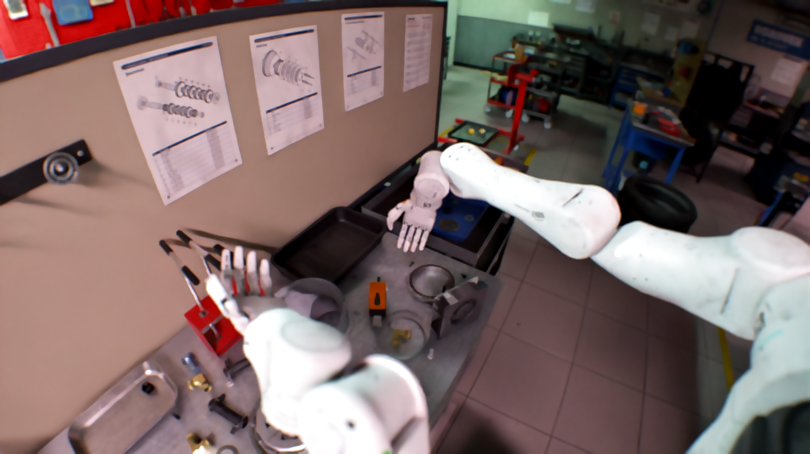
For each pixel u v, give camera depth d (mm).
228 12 545
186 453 484
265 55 668
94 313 508
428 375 657
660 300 1907
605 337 1705
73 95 376
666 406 1330
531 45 5777
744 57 4064
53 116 361
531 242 2380
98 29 1788
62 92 361
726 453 186
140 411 520
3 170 320
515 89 4795
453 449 1263
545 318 1832
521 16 6043
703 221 2683
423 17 1149
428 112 1492
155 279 620
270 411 275
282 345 265
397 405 257
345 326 613
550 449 1236
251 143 739
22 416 400
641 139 2557
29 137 340
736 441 179
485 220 1227
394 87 1176
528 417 1367
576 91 5773
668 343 1634
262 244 890
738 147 4775
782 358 167
